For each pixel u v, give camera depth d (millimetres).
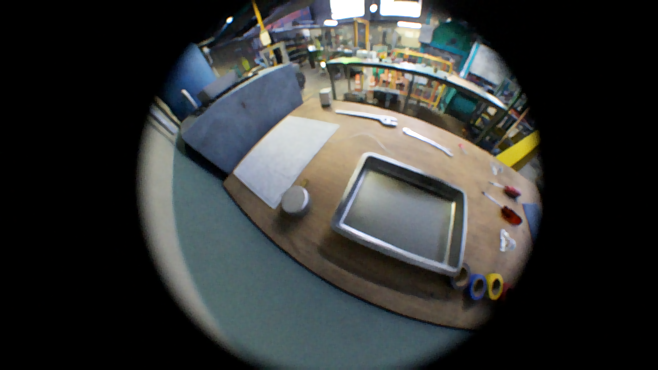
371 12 3386
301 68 5290
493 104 606
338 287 186
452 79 802
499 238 155
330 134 369
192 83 371
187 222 79
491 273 121
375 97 1694
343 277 185
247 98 338
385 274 180
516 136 832
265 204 272
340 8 3664
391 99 1595
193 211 103
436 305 130
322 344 52
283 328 54
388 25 3767
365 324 97
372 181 274
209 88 259
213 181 286
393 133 353
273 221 249
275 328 50
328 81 3055
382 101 1681
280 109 502
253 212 264
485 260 144
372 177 279
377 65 1033
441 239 191
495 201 188
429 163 286
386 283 171
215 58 2086
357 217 238
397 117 398
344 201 223
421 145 320
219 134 306
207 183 229
